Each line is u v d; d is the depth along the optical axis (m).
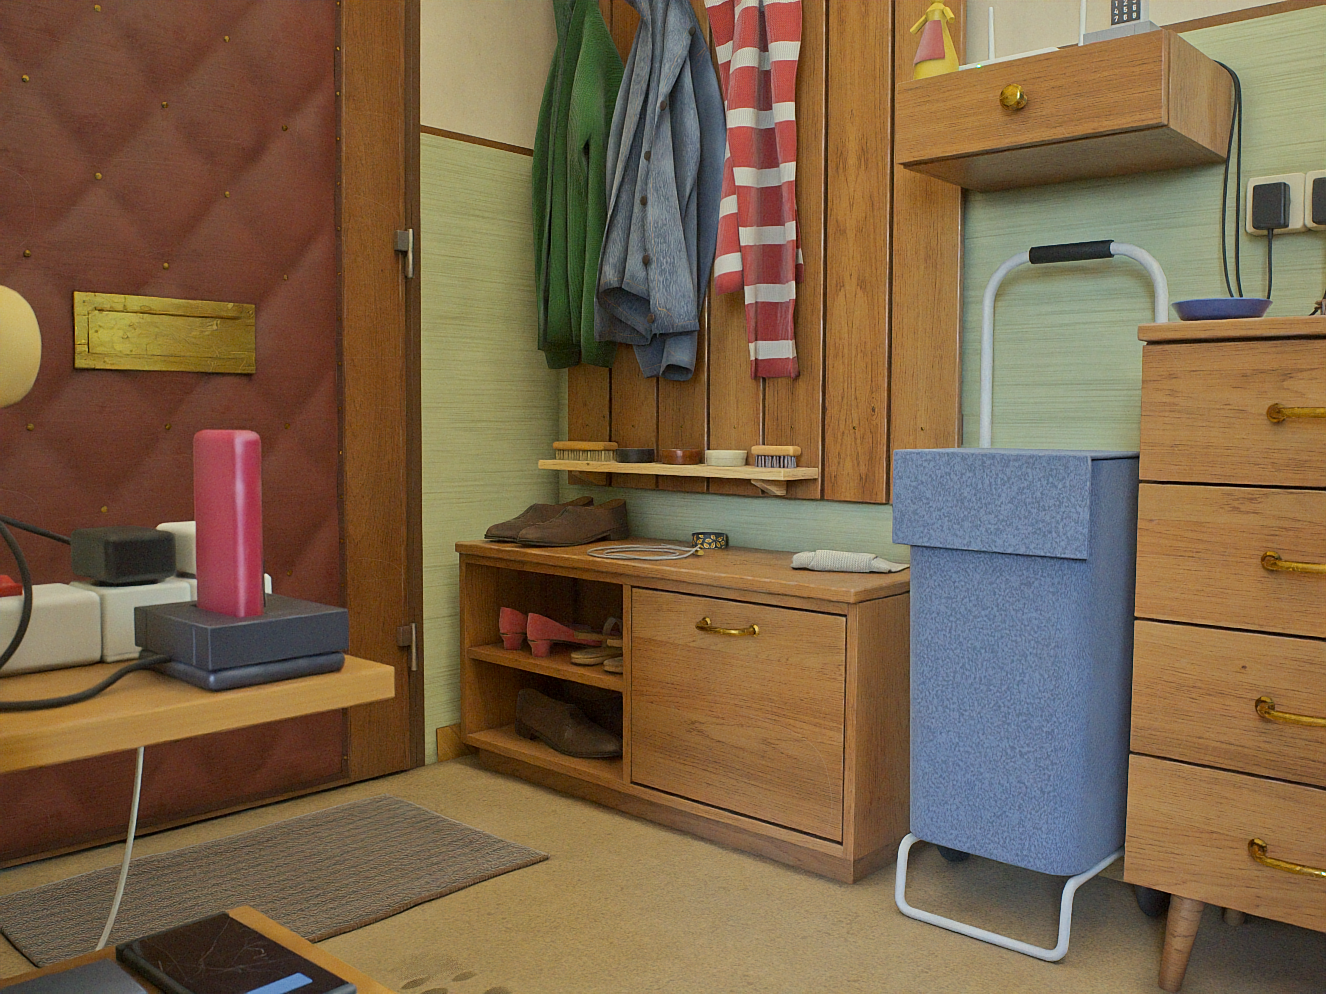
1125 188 1.688
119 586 0.667
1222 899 1.286
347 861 1.793
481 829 1.955
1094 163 1.620
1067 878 1.744
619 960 1.478
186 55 1.862
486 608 2.320
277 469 2.019
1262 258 1.566
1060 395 1.771
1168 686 1.319
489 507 2.411
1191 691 1.302
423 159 2.250
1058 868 1.473
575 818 2.013
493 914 1.615
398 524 2.225
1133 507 1.521
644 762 1.966
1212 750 1.288
